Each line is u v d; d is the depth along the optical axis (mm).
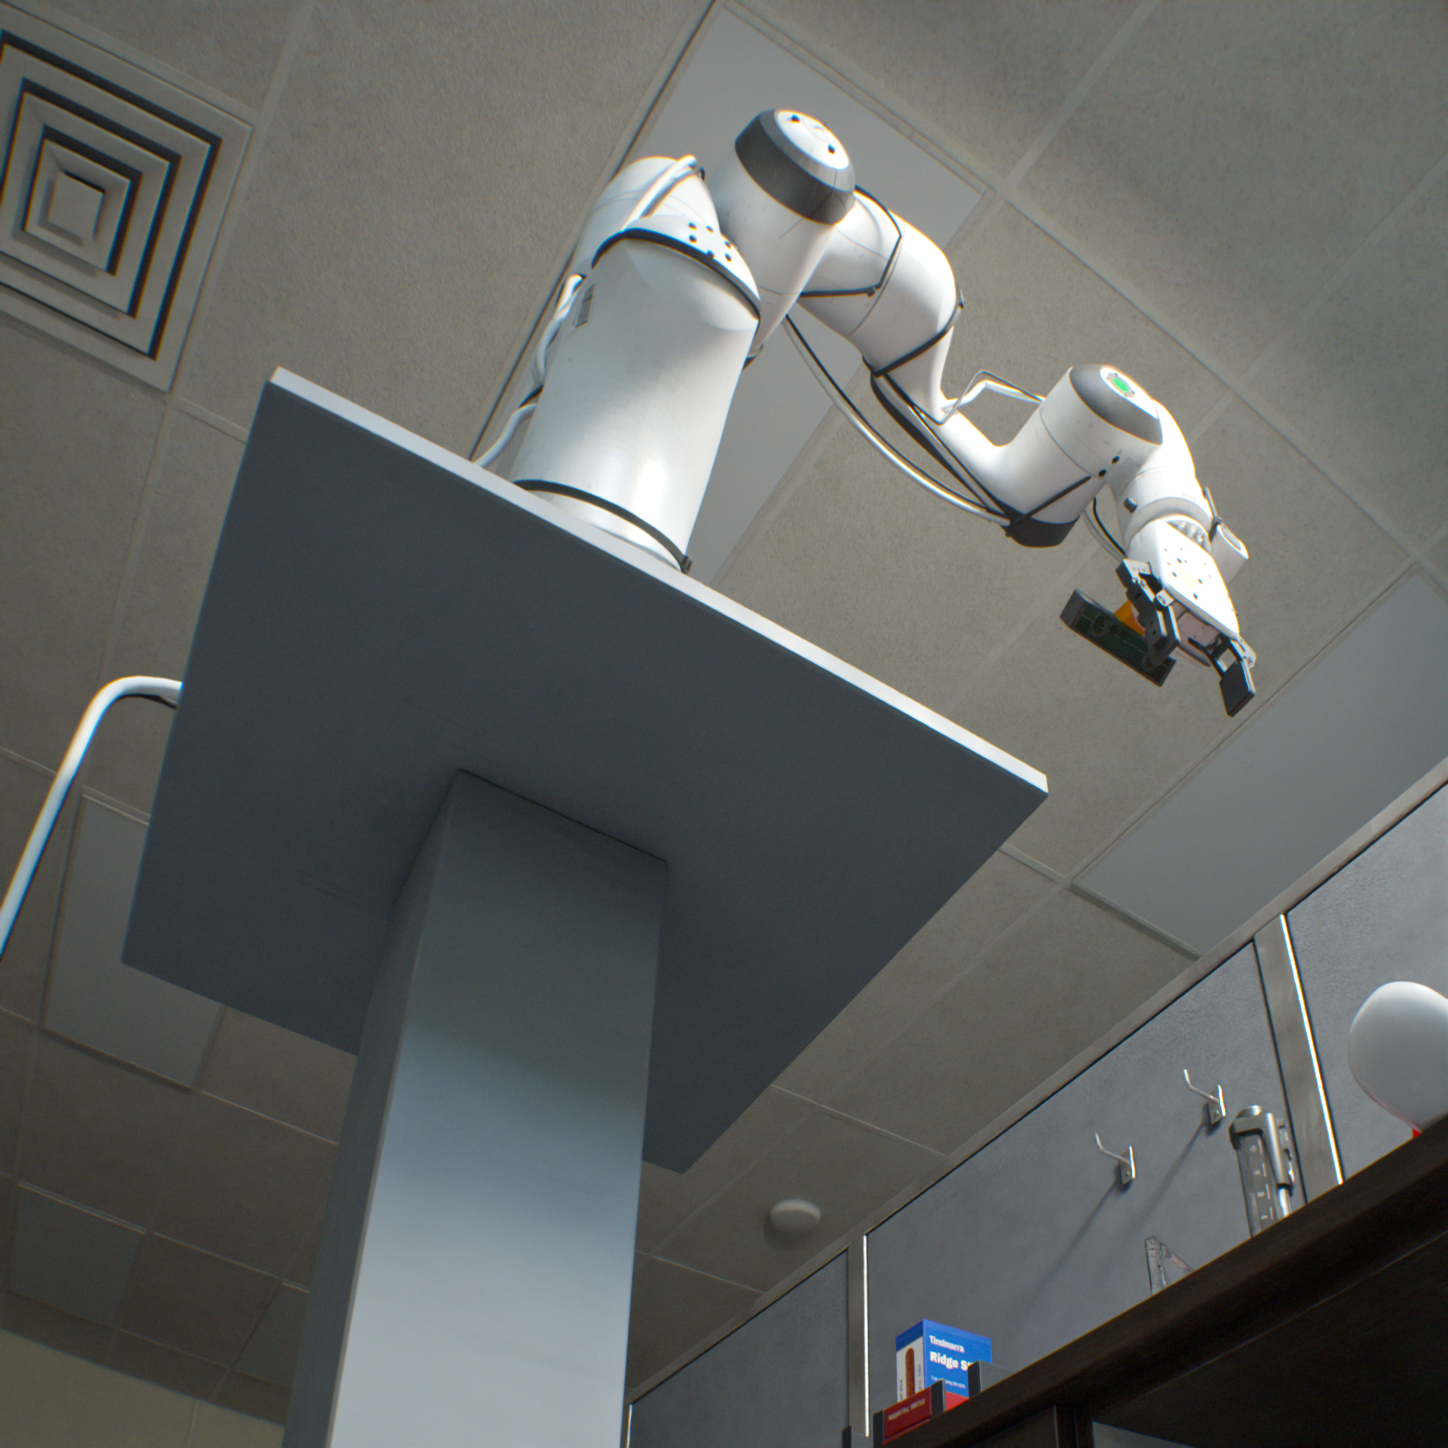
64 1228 5051
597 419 685
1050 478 1235
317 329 2328
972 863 574
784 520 2692
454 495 435
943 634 2913
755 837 562
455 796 521
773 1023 659
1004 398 2484
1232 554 1232
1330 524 2679
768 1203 4777
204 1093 4269
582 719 512
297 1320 5616
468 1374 410
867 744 523
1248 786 3240
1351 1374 923
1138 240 2236
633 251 694
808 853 569
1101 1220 1706
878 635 2915
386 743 519
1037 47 1983
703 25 1945
